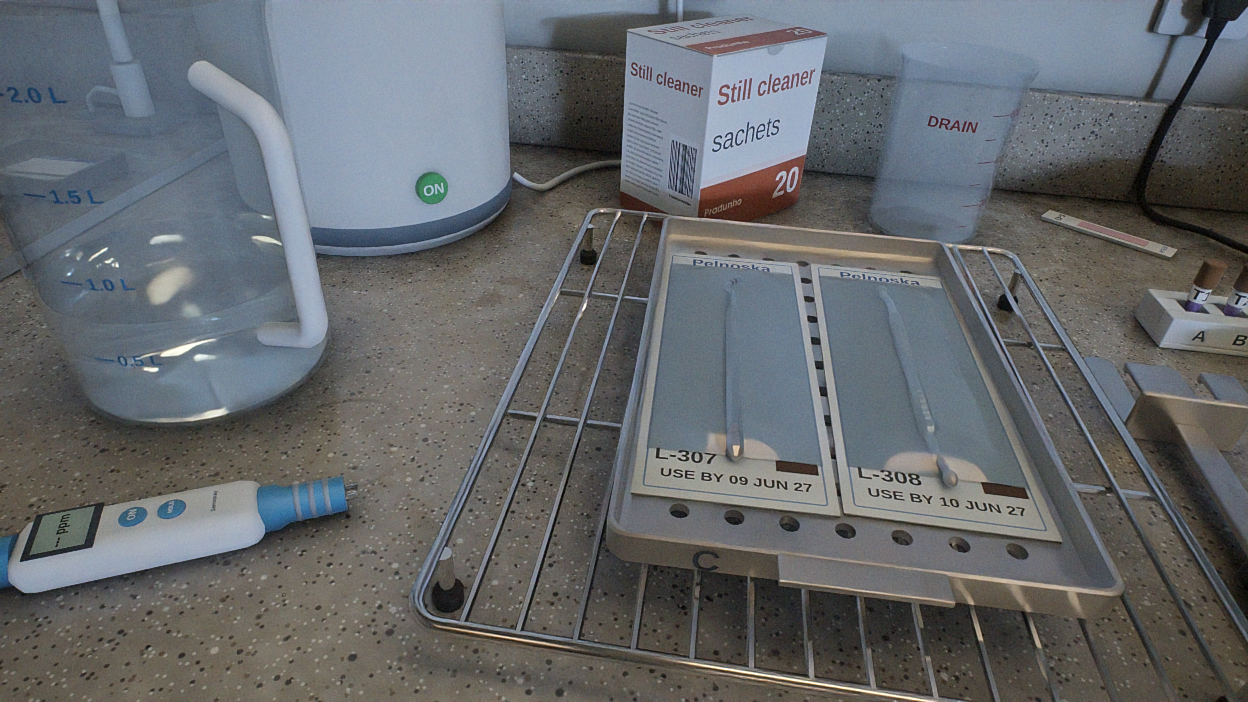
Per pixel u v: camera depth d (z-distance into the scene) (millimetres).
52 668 273
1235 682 290
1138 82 661
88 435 375
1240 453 404
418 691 272
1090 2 633
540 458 376
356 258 539
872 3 657
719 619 303
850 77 673
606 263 550
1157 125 657
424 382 423
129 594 300
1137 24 637
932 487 321
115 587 302
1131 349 486
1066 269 577
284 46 457
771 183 617
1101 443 406
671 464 325
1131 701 282
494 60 536
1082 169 686
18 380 408
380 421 394
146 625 289
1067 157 682
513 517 343
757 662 288
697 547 276
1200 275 478
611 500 290
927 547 295
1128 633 306
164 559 304
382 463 368
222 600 300
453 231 555
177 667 275
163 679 271
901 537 304
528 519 342
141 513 307
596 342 464
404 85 483
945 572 269
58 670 272
